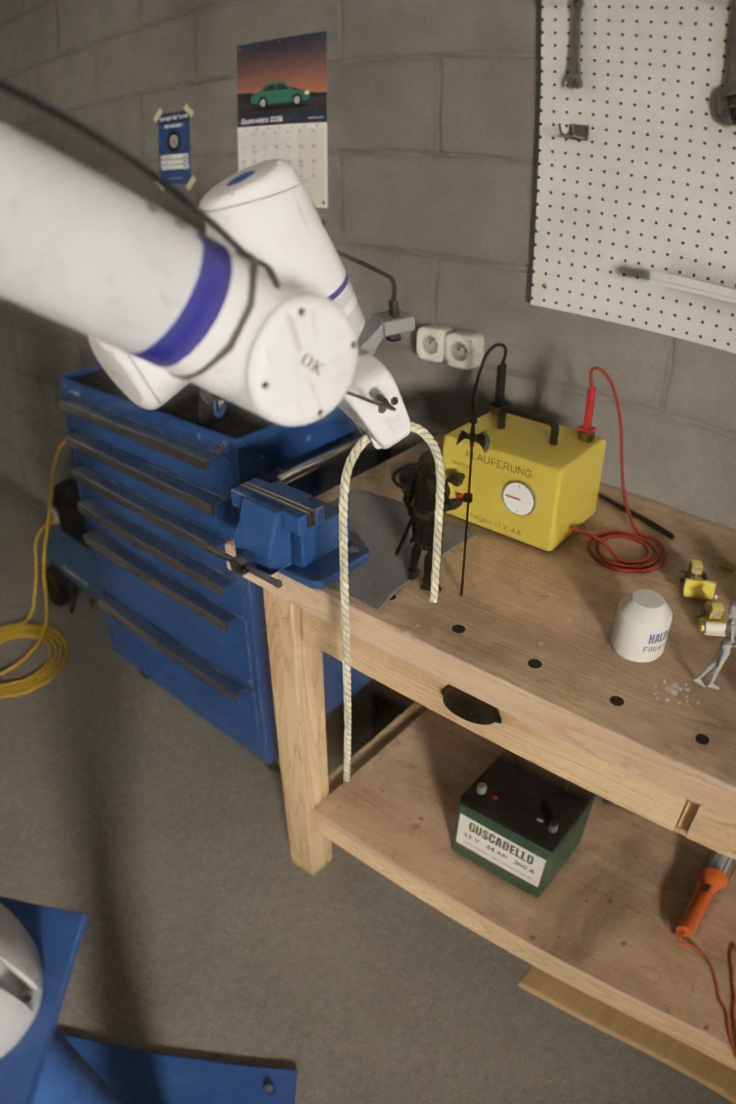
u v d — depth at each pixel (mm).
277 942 1465
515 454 1147
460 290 1444
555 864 1289
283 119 1535
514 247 1326
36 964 556
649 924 1224
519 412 1199
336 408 1535
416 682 1117
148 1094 1105
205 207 630
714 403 1195
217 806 1804
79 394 1679
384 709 2129
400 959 1431
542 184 1209
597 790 959
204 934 1472
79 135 2052
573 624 1018
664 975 1120
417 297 1518
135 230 413
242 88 1567
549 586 1101
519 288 1357
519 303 1371
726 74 909
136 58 1749
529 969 1325
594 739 855
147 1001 1306
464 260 1408
